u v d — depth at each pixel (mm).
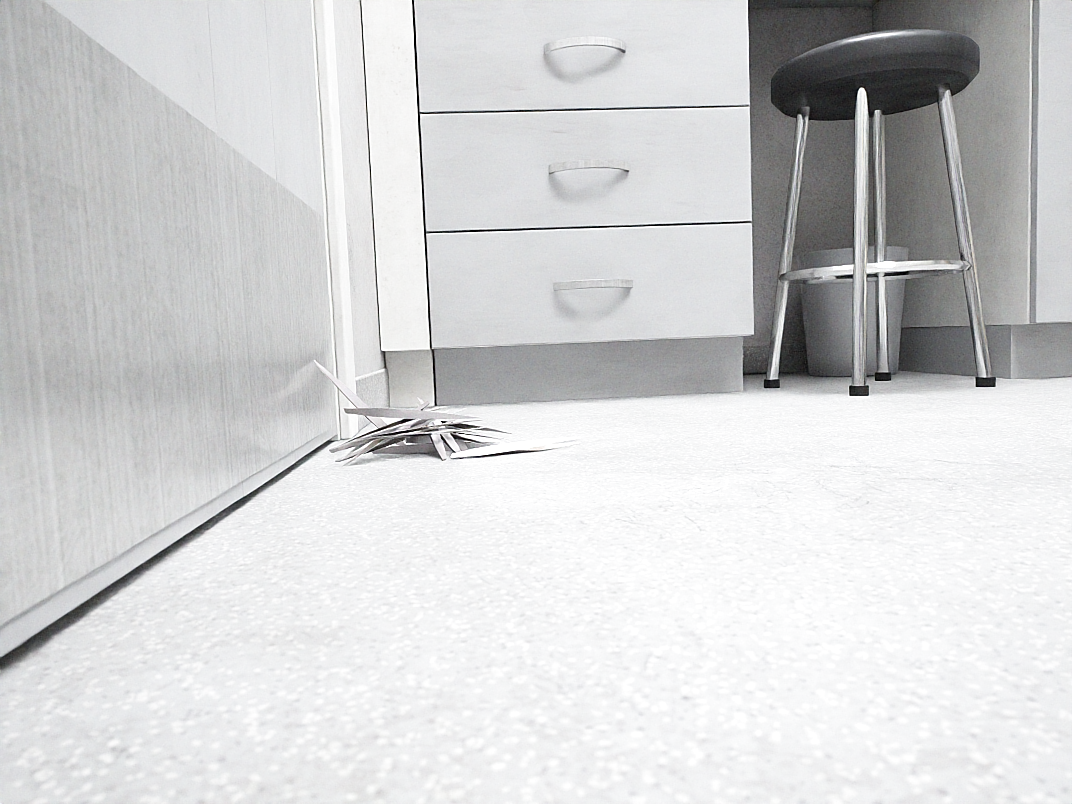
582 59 1308
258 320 627
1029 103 1387
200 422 489
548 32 1300
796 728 227
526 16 1296
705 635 298
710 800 194
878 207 1496
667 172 1332
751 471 635
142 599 370
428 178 1306
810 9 1904
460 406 1368
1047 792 191
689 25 1315
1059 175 1380
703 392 1433
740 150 1338
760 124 1918
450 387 1400
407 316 1323
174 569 419
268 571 408
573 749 220
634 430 933
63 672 289
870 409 1054
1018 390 1239
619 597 345
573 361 1412
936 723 226
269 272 667
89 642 318
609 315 1345
